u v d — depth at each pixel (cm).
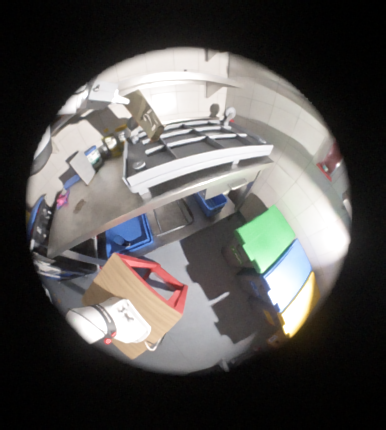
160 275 82.0
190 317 71.3
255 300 63.1
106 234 85.6
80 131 33.1
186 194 39.1
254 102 38.7
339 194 16.2
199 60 22.5
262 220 57.2
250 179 58.9
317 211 32.9
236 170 41.7
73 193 41.4
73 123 25.4
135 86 29.3
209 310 74.5
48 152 6.0
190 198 111.5
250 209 97.3
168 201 37.7
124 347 14.8
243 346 43.4
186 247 109.2
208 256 103.4
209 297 81.8
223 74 34.0
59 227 29.5
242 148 35.9
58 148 28.1
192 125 58.2
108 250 78.3
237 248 59.7
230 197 124.0
